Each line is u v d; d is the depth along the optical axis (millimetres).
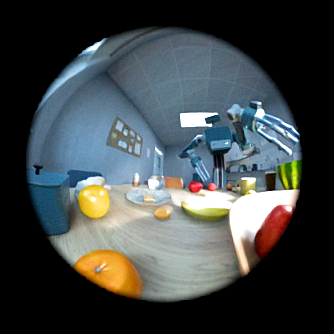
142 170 1888
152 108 1494
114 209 140
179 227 105
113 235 58
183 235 80
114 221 94
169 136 3028
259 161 782
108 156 890
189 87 818
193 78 597
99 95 458
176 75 600
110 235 55
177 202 246
